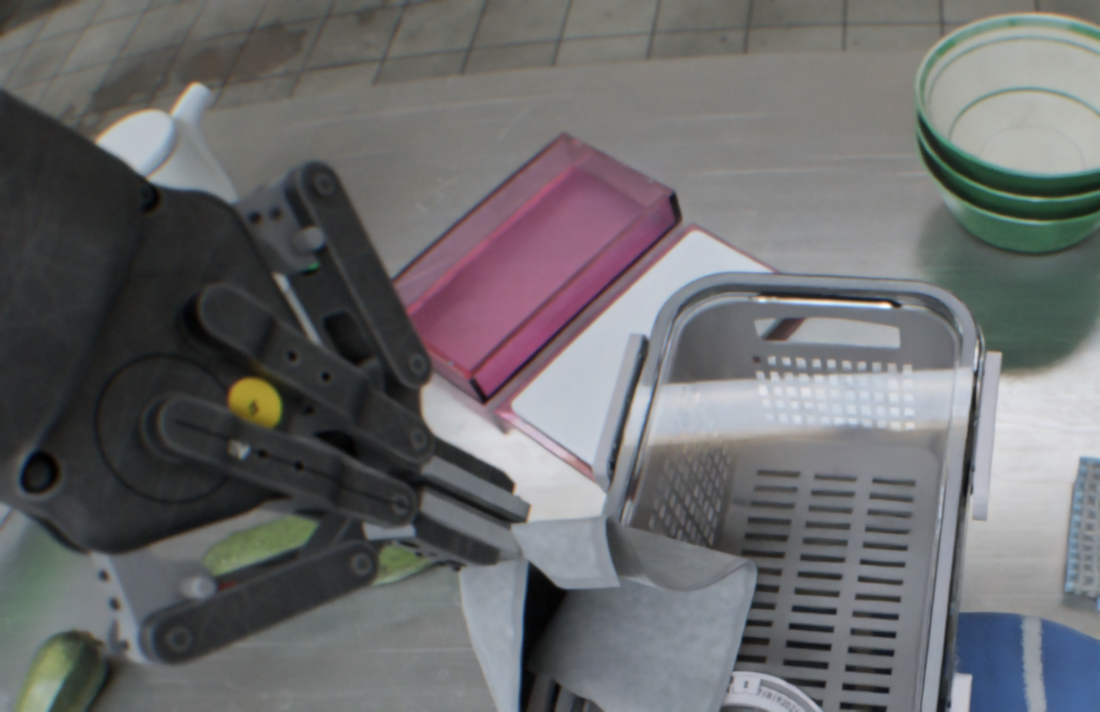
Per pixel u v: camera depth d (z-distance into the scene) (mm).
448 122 646
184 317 185
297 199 206
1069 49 549
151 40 1946
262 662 507
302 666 506
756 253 595
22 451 154
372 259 223
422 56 1854
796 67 655
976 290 583
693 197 613
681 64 659
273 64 1875
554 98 650
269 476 202
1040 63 559
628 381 421
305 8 1942
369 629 512
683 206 610
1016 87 569
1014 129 575
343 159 637
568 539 270
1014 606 512
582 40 1851
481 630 307
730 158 624
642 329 566
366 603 517
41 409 150
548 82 657
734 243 598
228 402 197
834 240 598
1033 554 522
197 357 189
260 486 206
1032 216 532
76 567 530
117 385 176
